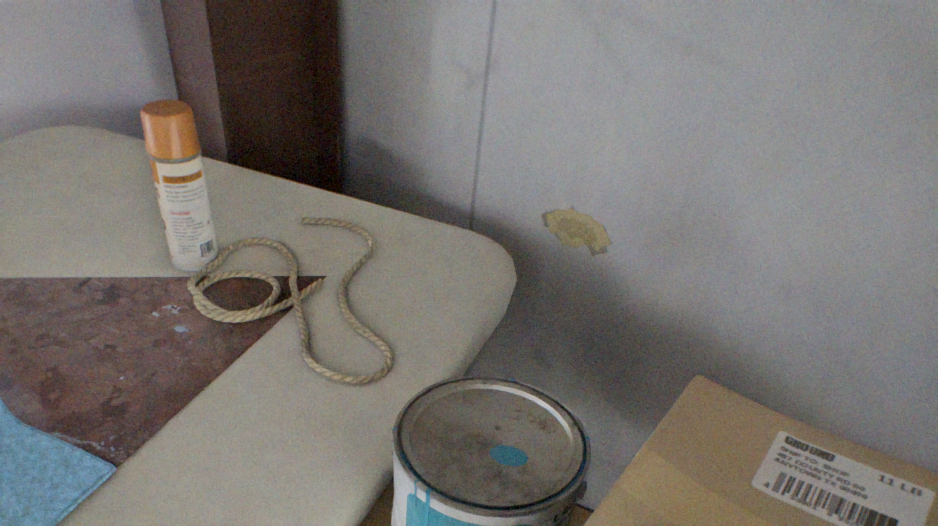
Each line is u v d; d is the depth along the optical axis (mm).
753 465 536
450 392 642
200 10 1123
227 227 1056
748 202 915
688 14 865
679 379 1124
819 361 942
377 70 1298
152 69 1556
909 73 732
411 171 1360
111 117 1544
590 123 1032
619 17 929
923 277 807
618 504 490
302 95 1393
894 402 895
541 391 645
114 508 682
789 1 781
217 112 1230
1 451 713
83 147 1218
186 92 1276
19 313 885
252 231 1051
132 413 768
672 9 876
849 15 747
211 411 781
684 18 870
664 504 500
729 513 504
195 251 951
